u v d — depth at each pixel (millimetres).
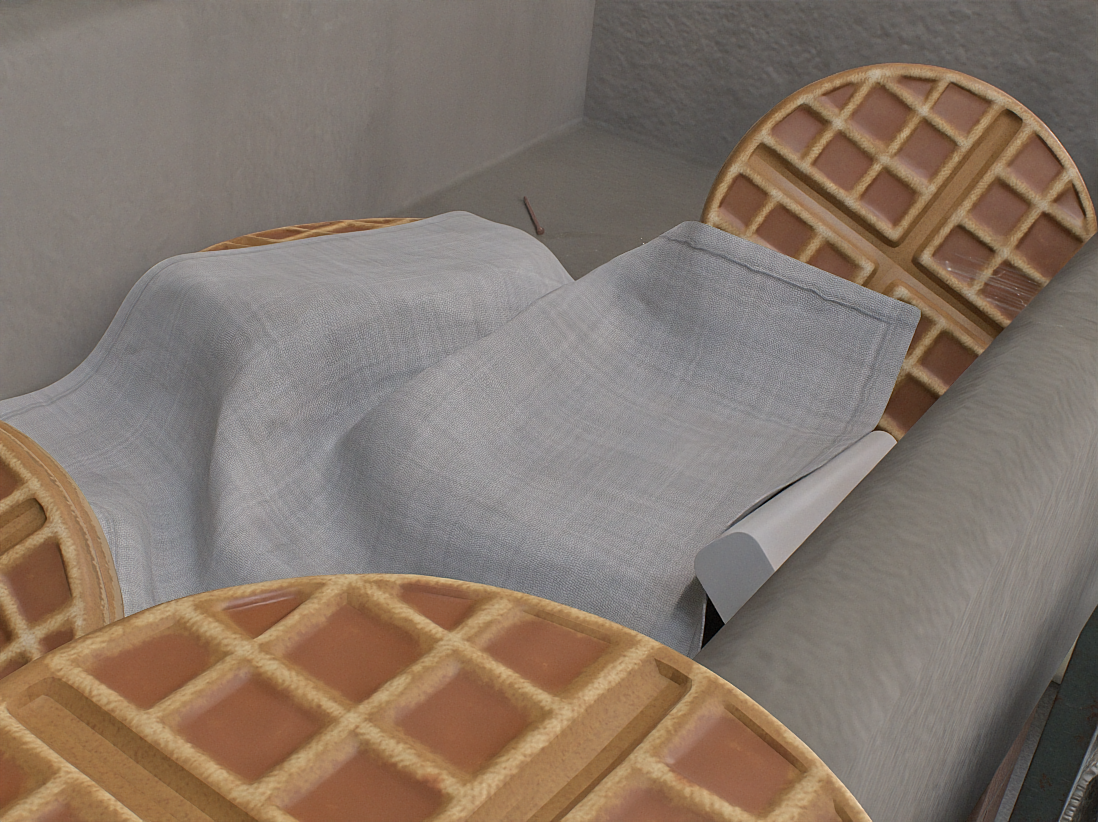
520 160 999
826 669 348
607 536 580
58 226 695
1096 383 484
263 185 804
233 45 745
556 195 959
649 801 254
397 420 615
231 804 244
